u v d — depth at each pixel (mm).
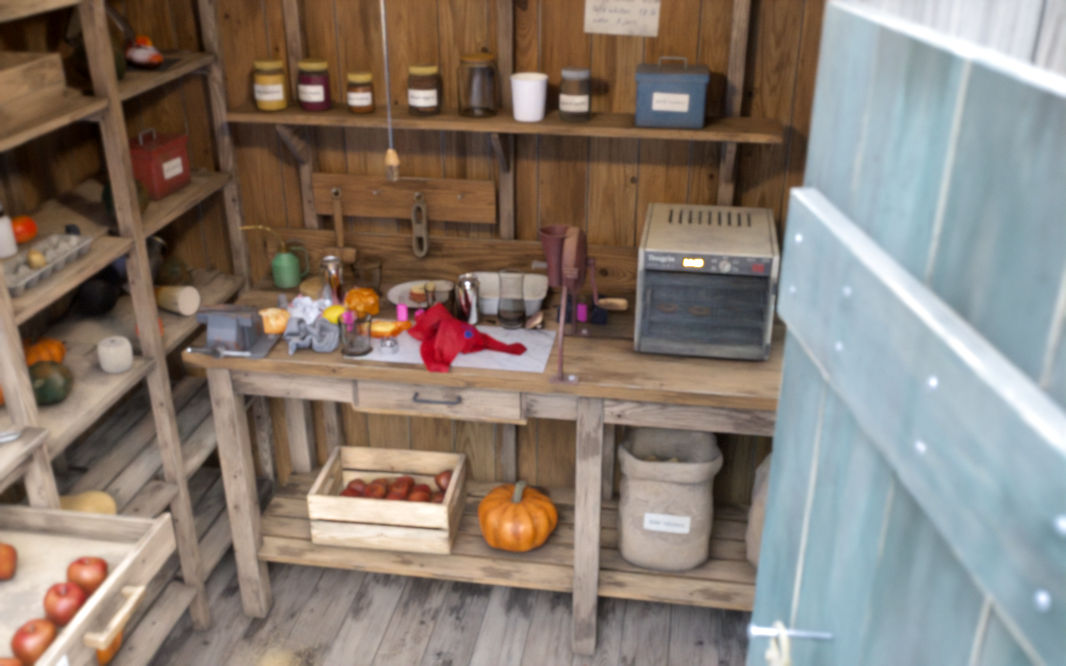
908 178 620
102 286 2799
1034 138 486
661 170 2866
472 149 2927
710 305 2540
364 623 3036
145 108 3034
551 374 2521
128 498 2714
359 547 2991
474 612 3079
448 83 2856
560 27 2742
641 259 2512
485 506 2952
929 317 563
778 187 2834
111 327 2770
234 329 2541
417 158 2965
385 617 3059
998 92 516
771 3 2632
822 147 760
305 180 2983
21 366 2077
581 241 2454
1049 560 453
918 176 607
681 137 2580
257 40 2890
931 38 593
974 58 539
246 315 2543
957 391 530
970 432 518
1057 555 447
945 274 578
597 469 2642
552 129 2624
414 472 3446
